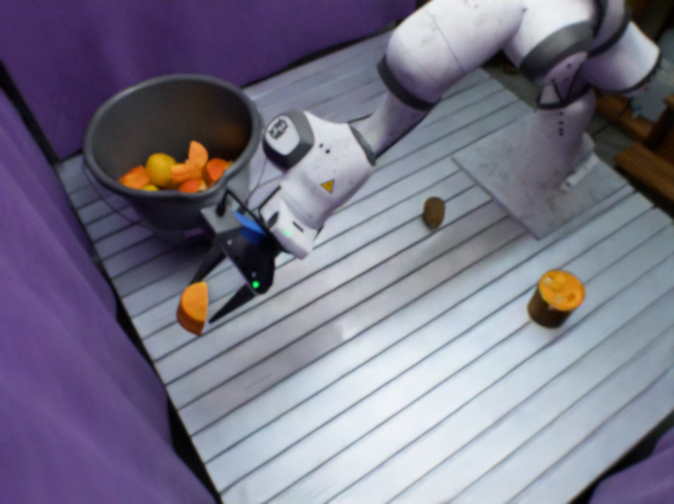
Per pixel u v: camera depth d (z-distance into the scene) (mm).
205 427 973
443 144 1378
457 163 1328
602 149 2500
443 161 1344
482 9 686
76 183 1291
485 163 1319
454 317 1099
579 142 1197
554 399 1004
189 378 1020
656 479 687
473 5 687
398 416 996
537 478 937
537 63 748
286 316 1101
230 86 1124
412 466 935
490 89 1502
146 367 906
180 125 1222
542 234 1199
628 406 1010
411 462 939
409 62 721
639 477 756
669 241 1213
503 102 1472
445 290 1135
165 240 1200
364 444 955
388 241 1205
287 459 939
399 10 1661
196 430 965
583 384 1021
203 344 1060
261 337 1070
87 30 1154
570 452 962
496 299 1124
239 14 1341
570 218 1226
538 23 735
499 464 949
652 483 688
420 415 985
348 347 1060
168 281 1140
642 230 1230
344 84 1507
